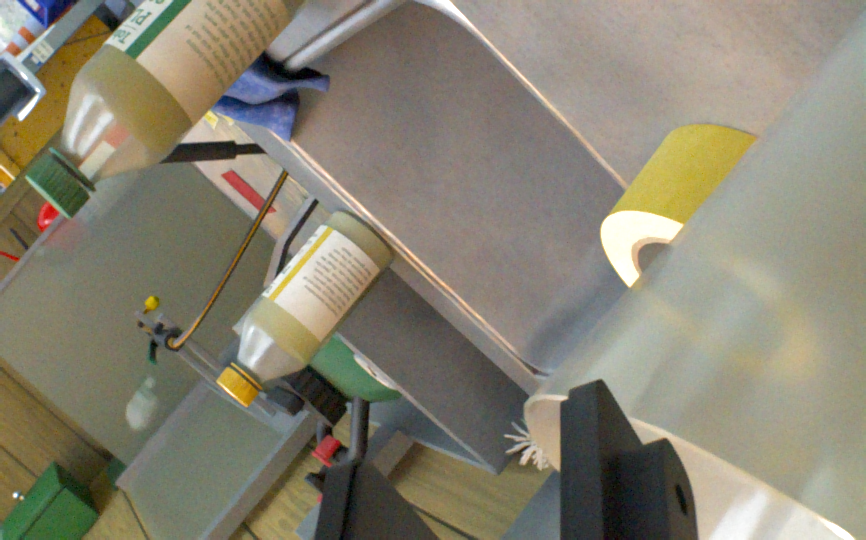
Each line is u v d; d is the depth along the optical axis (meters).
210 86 0.588
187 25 0.574
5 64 4.442
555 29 0.477
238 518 1.667
